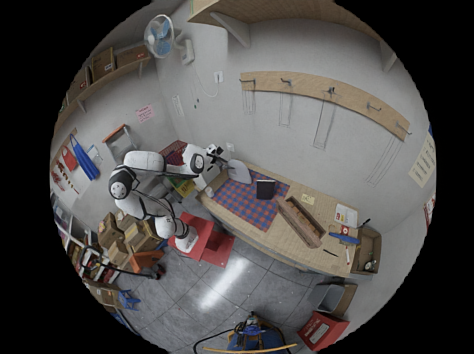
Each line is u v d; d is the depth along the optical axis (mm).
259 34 296
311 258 453
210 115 946
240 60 473
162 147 1538
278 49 332
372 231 484
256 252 1192
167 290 741
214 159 691
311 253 475
